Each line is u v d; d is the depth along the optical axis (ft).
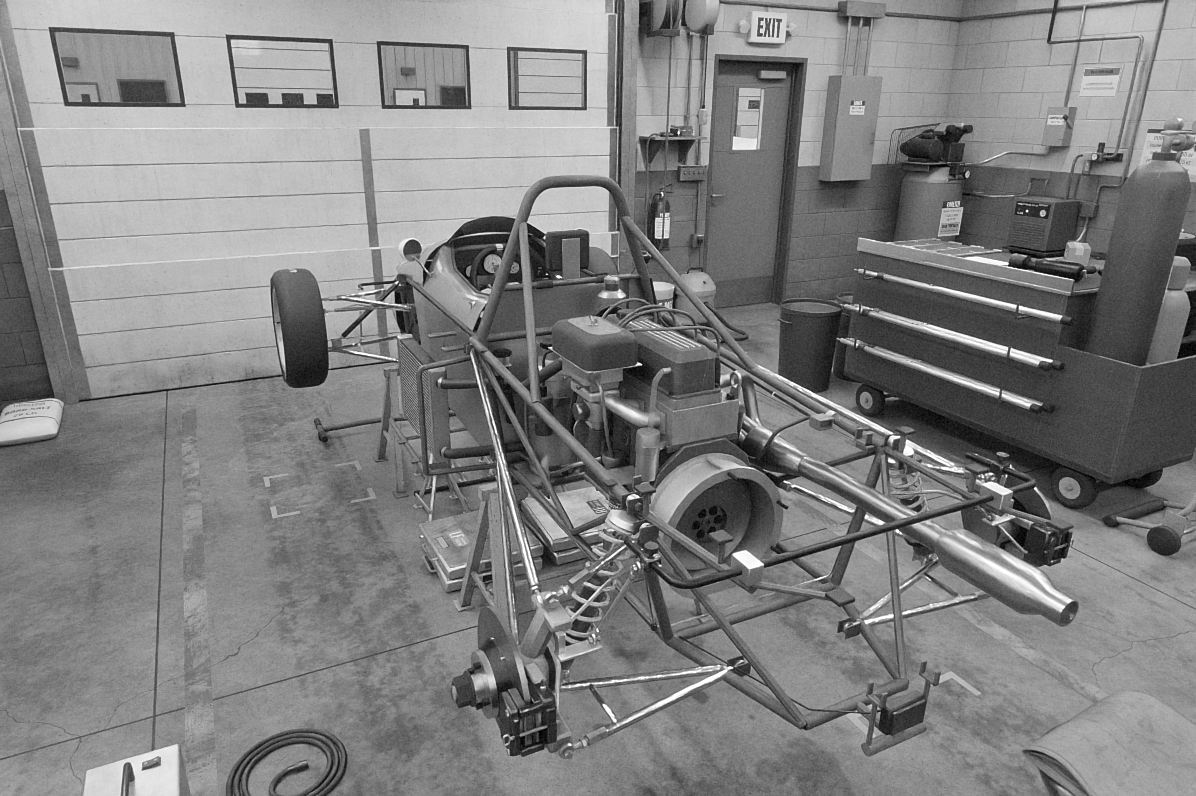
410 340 8.915
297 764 6.906
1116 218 10.506
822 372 16.127
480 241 11.157
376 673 8.132
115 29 14.094
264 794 6.694
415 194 17.172
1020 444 12.095
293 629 8.802
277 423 14.480
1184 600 9.476
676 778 6.892
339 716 7.556
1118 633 8.864
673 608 9.234
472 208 17.831
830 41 21.337
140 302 15.325
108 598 9.321
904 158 23.247
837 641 8.687
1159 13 18.435
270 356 16.723
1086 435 11.140
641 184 20.150
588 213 19.144
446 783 6.820
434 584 9.653
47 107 14.010
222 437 13.850
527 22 17.249
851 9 20.891
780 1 20.283
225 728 7.398
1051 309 11.335
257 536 10.688
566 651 4.471
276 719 7.511
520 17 17.150
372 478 12.381
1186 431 11.389
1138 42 18.923
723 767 7.012
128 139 14.553
